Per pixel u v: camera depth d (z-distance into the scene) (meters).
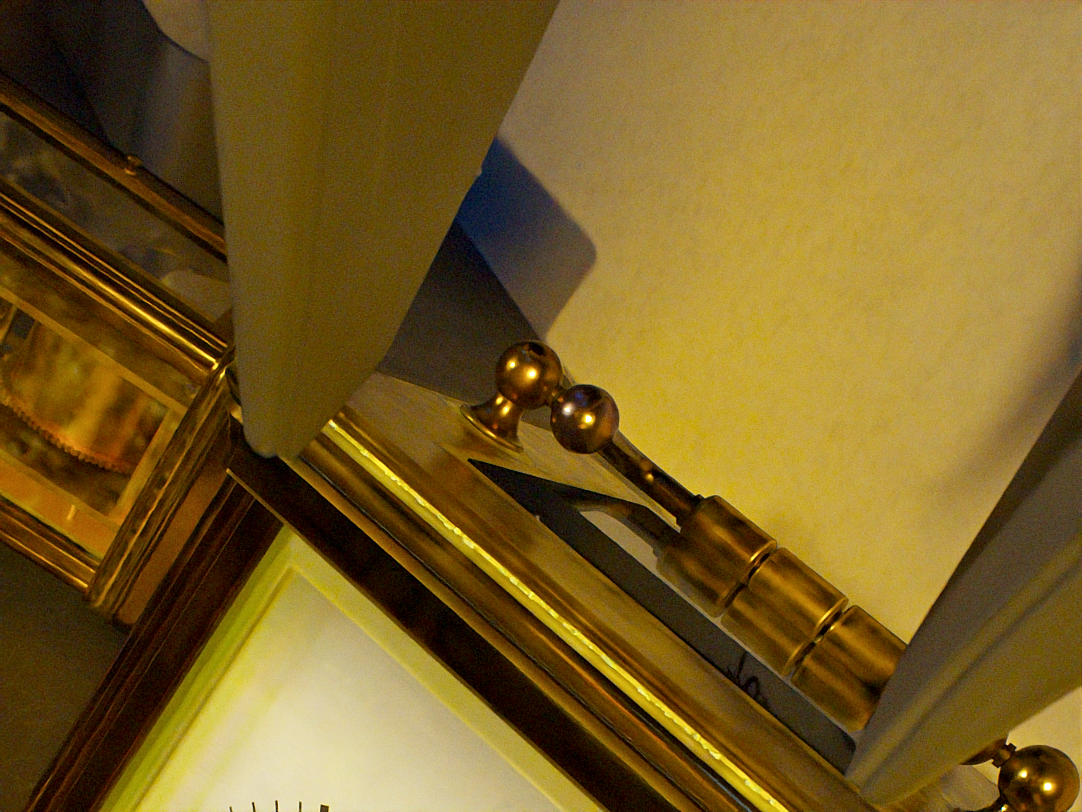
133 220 0.507
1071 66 0.421
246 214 0.071
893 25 0.488
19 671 0.287
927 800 0.127
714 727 0.104
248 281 0.074
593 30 0.655
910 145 0.472
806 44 0.525
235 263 0.073
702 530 0.154
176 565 0.126
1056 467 0.073
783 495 0.496
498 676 0.112
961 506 0.429
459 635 0.113
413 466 0.113
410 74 0.071
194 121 0.511
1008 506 0.079
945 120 0.460
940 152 0.460
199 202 0.536
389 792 0.126
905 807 0.119
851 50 0.504
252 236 0.071
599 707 0.106
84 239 0.279
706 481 0.532
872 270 0.477
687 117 0.581
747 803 0.102
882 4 0.494
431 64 0.072
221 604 0.125
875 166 0.484
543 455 0.155
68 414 0.304
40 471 0.306
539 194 0.670
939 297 0.450
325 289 0.075
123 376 0.291
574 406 0.139
